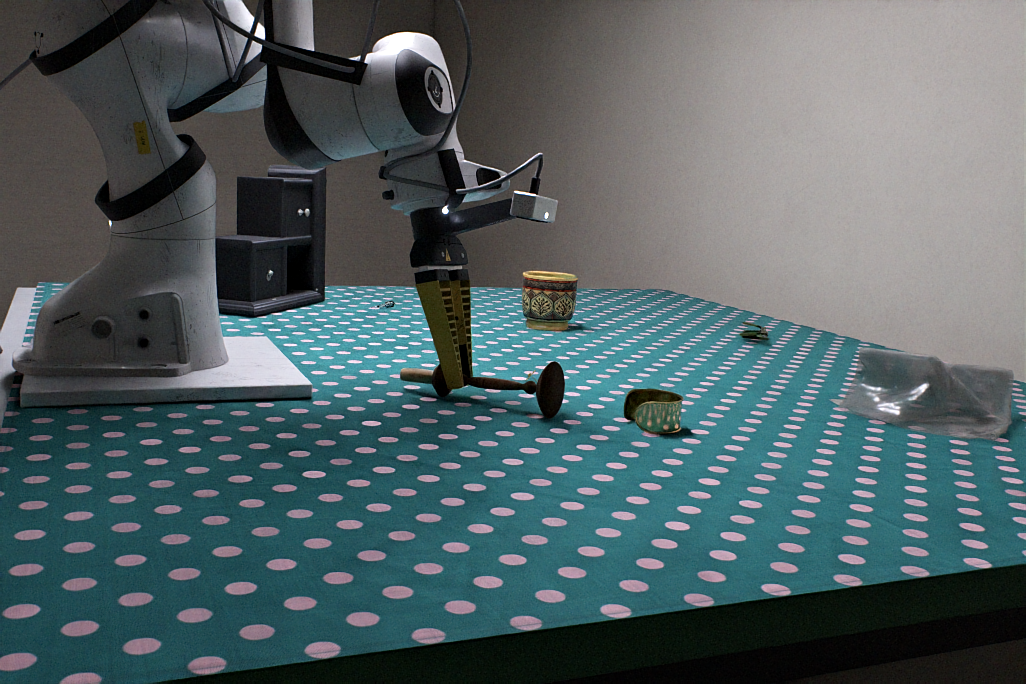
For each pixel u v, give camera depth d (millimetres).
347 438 931
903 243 1743
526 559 672
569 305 1612
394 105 971
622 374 1306
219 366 1122
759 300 2109
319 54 983
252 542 671
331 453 881
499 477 844
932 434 1090
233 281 1583
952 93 1643
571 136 2886
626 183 2605
